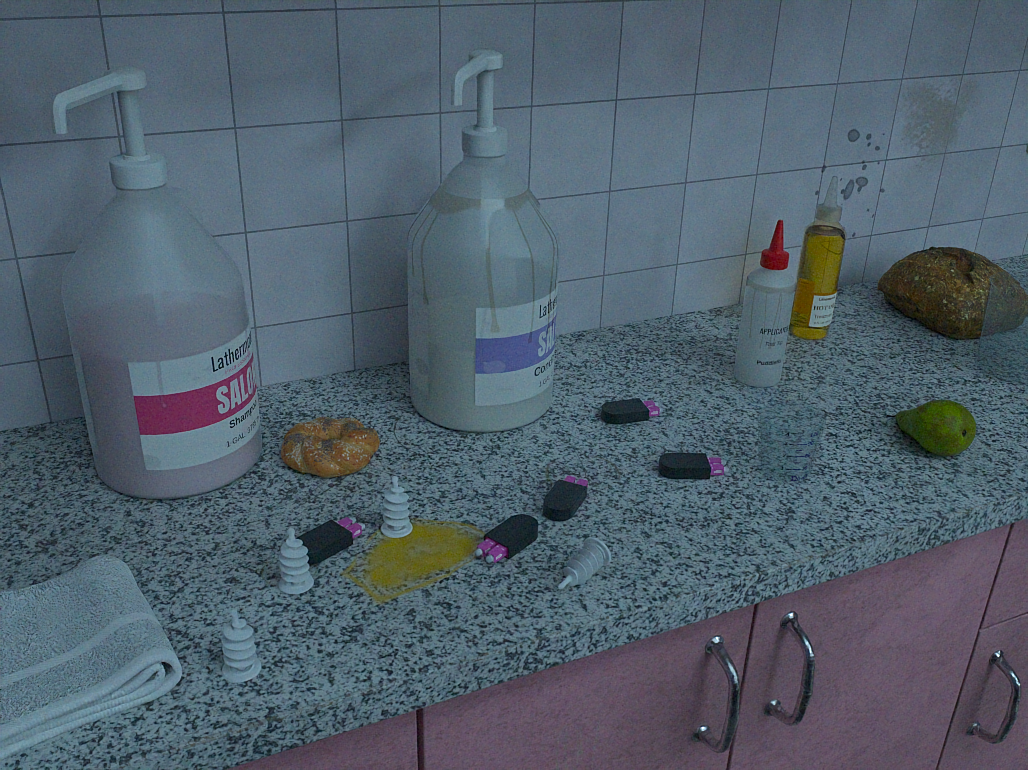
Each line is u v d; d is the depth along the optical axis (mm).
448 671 756
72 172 956
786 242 1373
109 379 874
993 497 978
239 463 956
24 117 919
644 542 898
